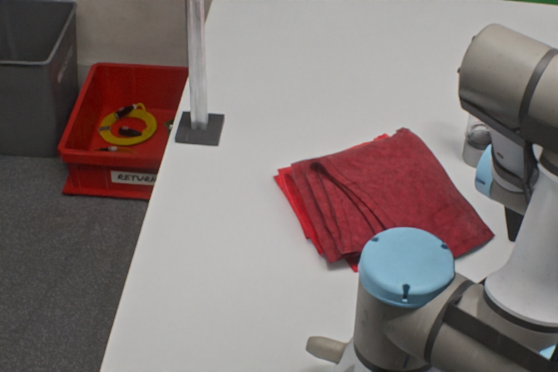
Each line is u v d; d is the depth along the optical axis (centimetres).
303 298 123.5
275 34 164.7
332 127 147.4
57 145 268.3
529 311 91.2
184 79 277.5
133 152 268.6
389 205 127.3
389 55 160.9
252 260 128.0
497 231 132.3
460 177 140.0
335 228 126.7
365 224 126.5
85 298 234.2
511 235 131.4
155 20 274.0
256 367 115.8
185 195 136.5
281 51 161.2
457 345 95.6
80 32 278.5
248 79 155.6
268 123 147.9
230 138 145.3
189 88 140.5
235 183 138.4
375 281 97.6
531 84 87.1
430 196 128.9
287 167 138.8
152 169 252.6
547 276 90.7
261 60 159.3
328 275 126.3
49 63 249.6
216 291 124.1
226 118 148.6
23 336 225.4
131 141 272.7
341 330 119.9
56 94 259.8
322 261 128.1
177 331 119.4
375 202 127.4
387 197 128.0
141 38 278.2
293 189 135.0
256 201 135.9
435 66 159.0
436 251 100.2
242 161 141.7
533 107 87.3
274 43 162.8
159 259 127.9
